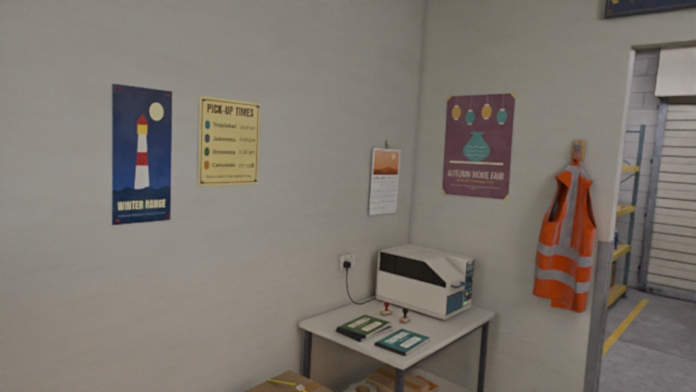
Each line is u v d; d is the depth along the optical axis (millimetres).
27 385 1443
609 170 2245
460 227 2751
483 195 2650
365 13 2436
